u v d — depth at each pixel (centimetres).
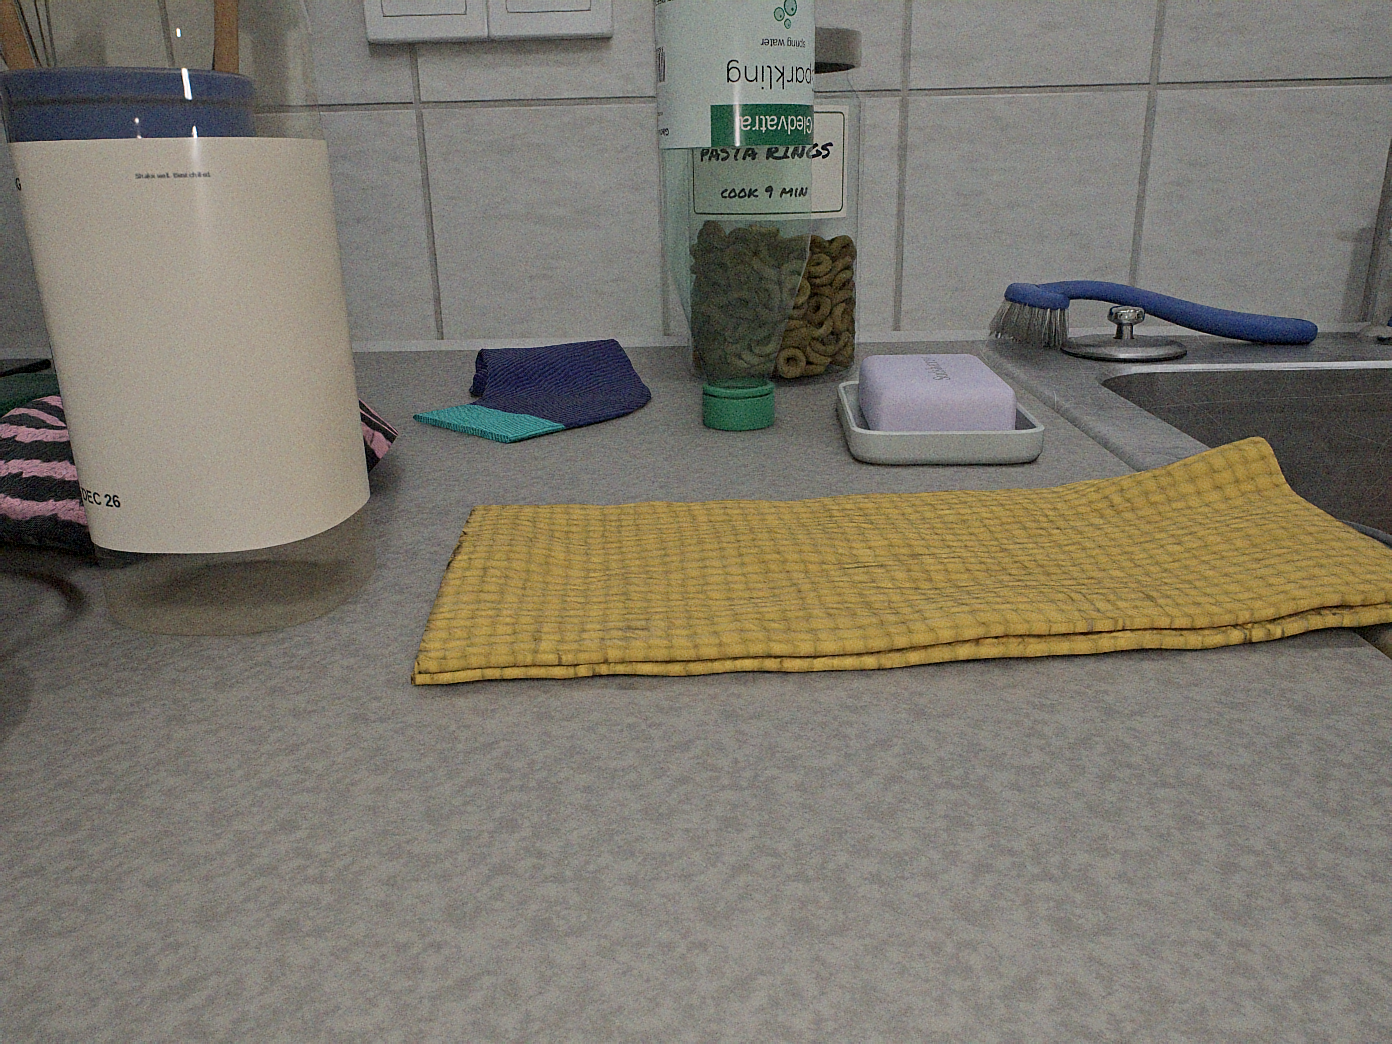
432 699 23.8
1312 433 59.2
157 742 22.3
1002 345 66.0
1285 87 64.9
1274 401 58.8
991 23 64.2
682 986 15.3
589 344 58.2
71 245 24.1
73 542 31.4
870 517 33.5
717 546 30.8
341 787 20.5
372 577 31.1
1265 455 33.3
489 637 25.0
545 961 15.9
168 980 15.7
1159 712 22.5
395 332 70.9
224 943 16.4
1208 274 68.5
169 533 26.1
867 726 22.3
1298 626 25.3
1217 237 67.7
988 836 18.5
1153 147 66.1
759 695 23.7
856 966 15.6
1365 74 64.5
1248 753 20.9
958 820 19.0
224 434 25.4
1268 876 17.3
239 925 16.8
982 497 34.9
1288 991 15.0
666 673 24.5
